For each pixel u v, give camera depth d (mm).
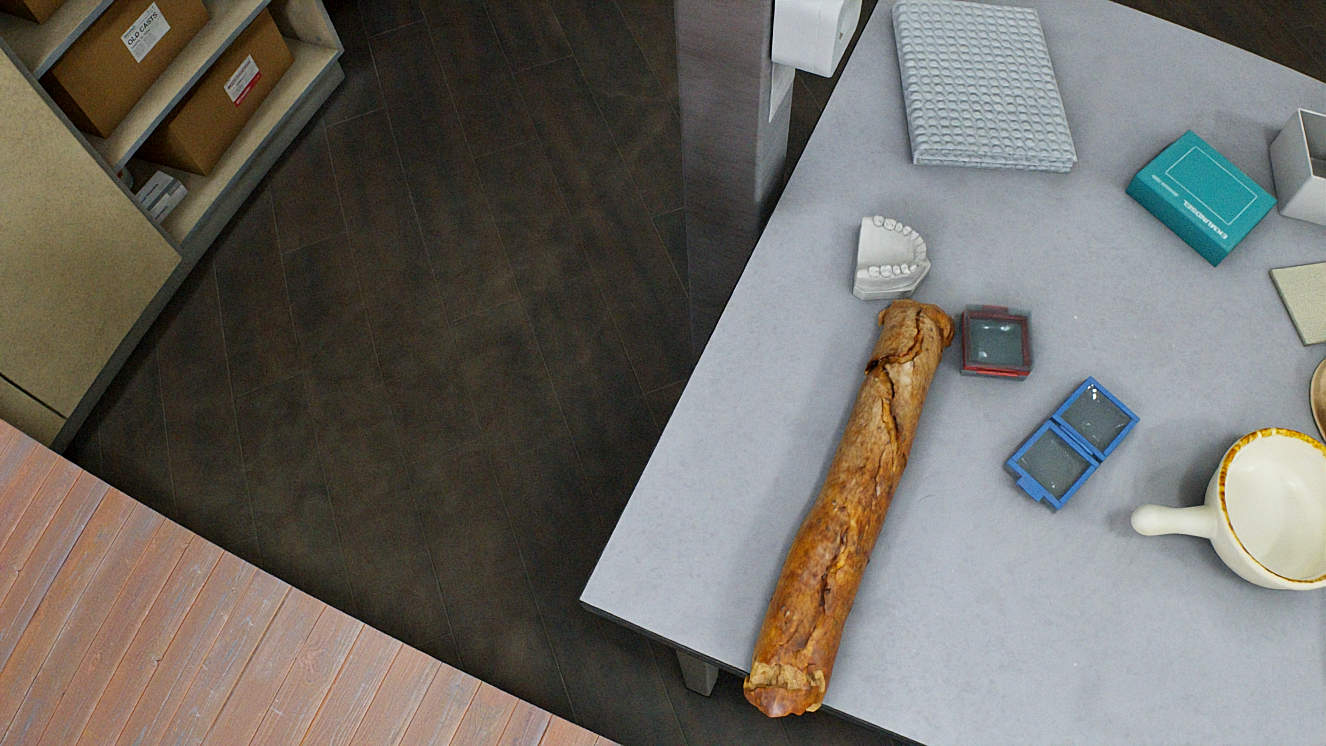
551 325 1697
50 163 1304
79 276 1451
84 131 1500
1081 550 619
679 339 1672
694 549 633
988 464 651
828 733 1352
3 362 1350
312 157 1918
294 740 707
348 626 750
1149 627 591
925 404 675
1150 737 557
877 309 713
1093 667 581
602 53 2015
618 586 623
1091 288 715
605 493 1544
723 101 651
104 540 791
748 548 632
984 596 608
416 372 1664
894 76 826
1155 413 663
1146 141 784
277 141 1898
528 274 1750
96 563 781
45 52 1245
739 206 761
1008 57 812
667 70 1981
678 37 610
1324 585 547
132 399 1666
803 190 769
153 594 766
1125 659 582
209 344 1713
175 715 717
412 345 1690
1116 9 866
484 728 709
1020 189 762
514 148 1897
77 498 811
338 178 1885
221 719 715
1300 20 2035
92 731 710
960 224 747
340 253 1795
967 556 622
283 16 1869
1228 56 835
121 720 715
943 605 607
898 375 637
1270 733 550
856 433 626
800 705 555
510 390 1639
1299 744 545
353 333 1708
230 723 713
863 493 603
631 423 1600
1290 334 688
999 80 802
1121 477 641
